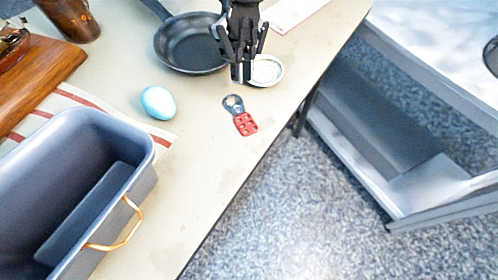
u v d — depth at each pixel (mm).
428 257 1049
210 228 395
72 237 382
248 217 1111
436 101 1449
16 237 332
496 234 1101
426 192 1029
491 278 1023
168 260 371
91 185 409
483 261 1050
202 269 1013
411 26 698
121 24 646
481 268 1038
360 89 1175
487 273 1031
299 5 687
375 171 1071
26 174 306
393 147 1018
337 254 1043
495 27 685
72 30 573
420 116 1397
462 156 1276
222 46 387
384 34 692
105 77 555
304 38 627
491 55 615
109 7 678
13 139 474
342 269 1018
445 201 1024
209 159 454
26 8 1837
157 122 496
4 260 329
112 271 367
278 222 1101
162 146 464
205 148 466
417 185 1043
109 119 328
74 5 546
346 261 1032
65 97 524
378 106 1124
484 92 580
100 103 517
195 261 1027
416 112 1411
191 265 1020
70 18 553
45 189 335
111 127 333
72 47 548
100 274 365
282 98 529
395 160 989
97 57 585
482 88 586
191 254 375
